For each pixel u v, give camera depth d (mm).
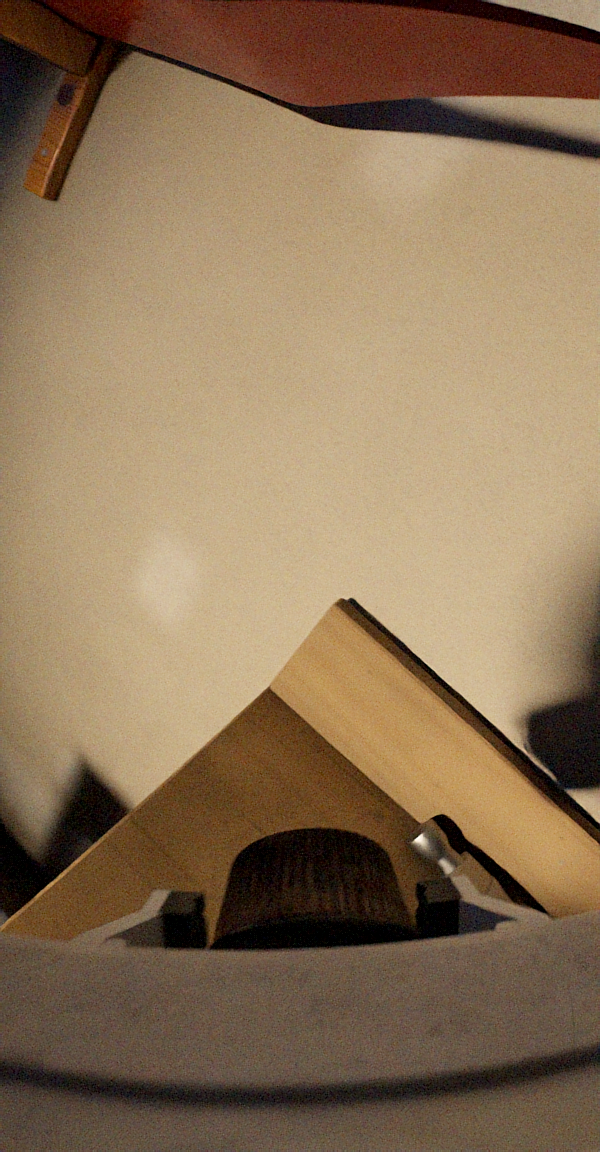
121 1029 65
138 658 532
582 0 184
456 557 347
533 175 239
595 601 311
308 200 304
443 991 72
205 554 445
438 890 127
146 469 445
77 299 419
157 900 128
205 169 325
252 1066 58
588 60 141
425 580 363
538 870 362
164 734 554
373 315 316
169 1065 57
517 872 372
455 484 331
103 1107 51
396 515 357
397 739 383
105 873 251
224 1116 50
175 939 121
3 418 517
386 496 356
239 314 357
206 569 450
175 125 320
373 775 405
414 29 155
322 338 337
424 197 272
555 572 318
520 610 338
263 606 435
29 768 757
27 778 775
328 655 386
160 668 520
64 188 384
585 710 336
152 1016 68
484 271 275
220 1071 57
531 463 303
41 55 278
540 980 70
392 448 342
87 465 477
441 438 325
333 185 293
